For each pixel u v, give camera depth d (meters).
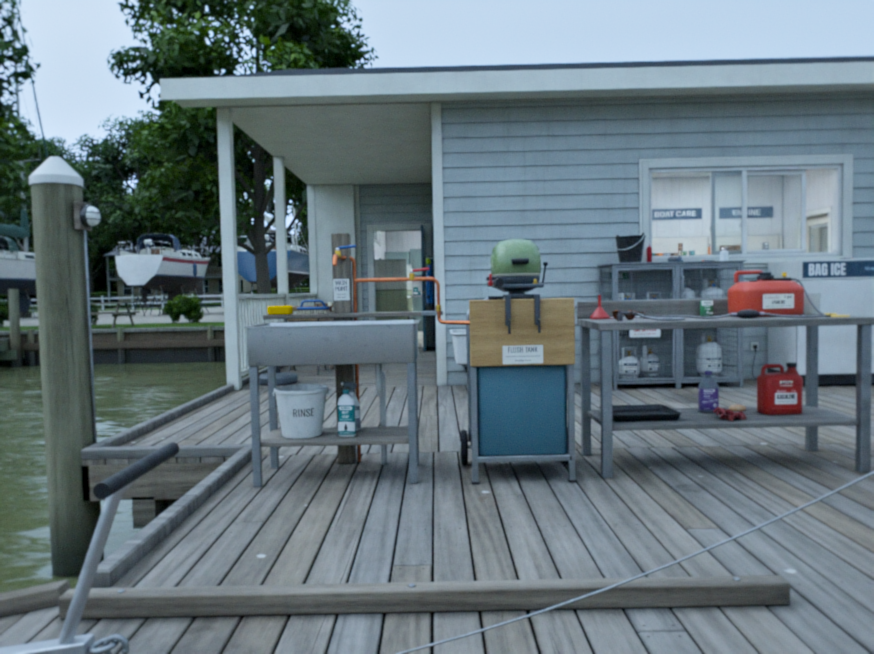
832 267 6.471
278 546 2.704
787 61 8.993
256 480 3.548
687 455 4.011
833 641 1.894
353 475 3.818
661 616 2.058
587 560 2.494
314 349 3.503
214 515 3.104
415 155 9.767
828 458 3.874
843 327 6.496
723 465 3.770
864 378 3.538
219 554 2.630
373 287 12.323
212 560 2.572
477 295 7.193
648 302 4.047
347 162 10.174
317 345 3.501
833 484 3.368
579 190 7.134
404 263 13.546
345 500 3.286
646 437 4.521
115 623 2.091
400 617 2.088
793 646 1.870
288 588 2.145
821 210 10.999
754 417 3.724
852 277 6.476
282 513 3.112
